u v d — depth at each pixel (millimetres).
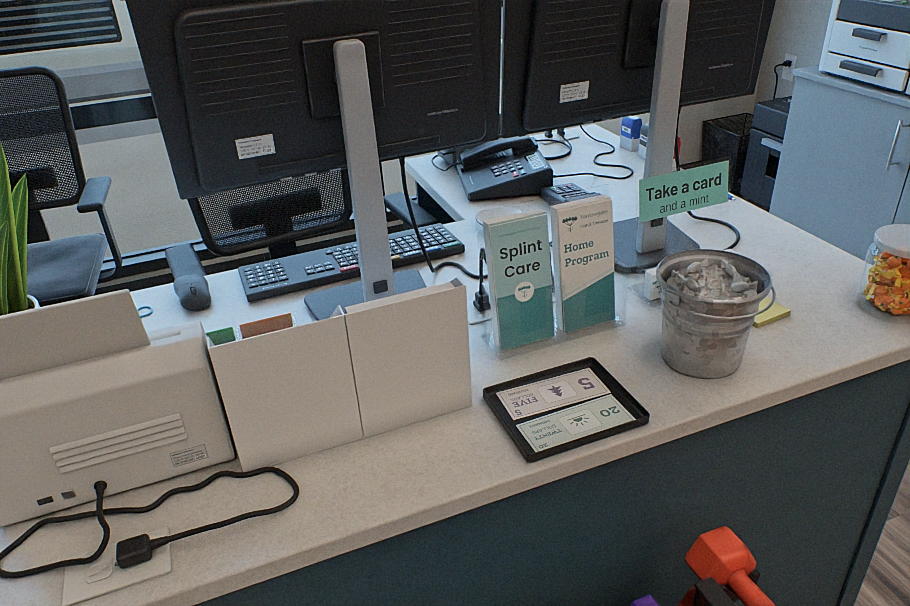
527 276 1121
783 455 1184
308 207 2046
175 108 1022
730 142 3360
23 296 1055
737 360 1062
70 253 2244
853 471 1298
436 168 1872
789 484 1236
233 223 1963
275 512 878
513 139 1763
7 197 999
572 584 1135
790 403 1120
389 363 948
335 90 1067
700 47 1283
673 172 1218
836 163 2635
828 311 1205
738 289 1013
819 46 3155
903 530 1750
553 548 1070
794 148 2802
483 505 964
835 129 2605
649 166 1292
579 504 1042
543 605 1133
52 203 2342
